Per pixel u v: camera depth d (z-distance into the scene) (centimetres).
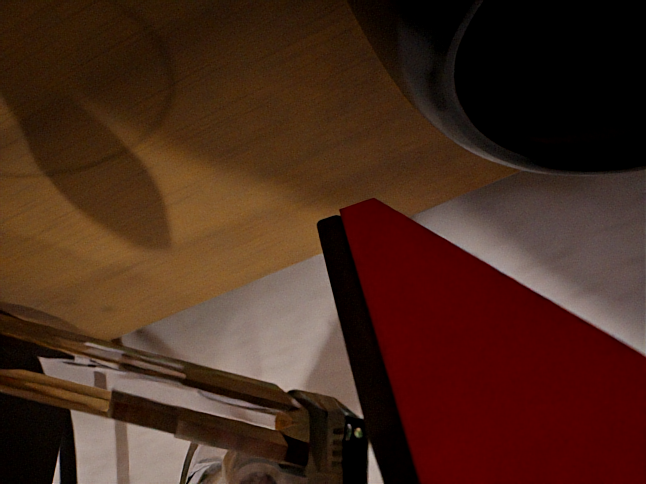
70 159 30.8
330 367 39.1
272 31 26.8
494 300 6.3
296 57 27.9
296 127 30.7
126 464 43.3
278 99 29.4
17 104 28.2
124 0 25.2
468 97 20.8
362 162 32.8
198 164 31.8
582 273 34.8
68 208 33.1
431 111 20.4
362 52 28.0
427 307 6.5
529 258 35.8
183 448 41.9
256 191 33.6
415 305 6.6
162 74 27.8
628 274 34.0
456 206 37.6
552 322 5.9
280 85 28.8
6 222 33.4
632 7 24.6
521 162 22.0
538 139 22.3
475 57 23.1
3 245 34.7
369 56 28.2
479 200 37.2
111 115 29.1
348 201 34.8
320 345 39.5
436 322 6.3
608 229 34.6
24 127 29.1
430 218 38.1
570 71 24.0
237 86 28.7
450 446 5.2
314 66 28.3
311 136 31.2
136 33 26.3
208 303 42.6
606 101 23.5
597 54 24.3
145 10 25.6
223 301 42.2
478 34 23.8
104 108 28.8
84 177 31.7
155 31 26.3
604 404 5.1
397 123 31.1
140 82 28.0
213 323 42.3
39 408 8.4
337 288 7.3
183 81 28.2
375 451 5.8
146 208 33.7
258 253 37.3
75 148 30.3
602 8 24.8
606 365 5.4
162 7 25.6
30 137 29.6
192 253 36.7
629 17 24.6
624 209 34.4
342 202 34.8
